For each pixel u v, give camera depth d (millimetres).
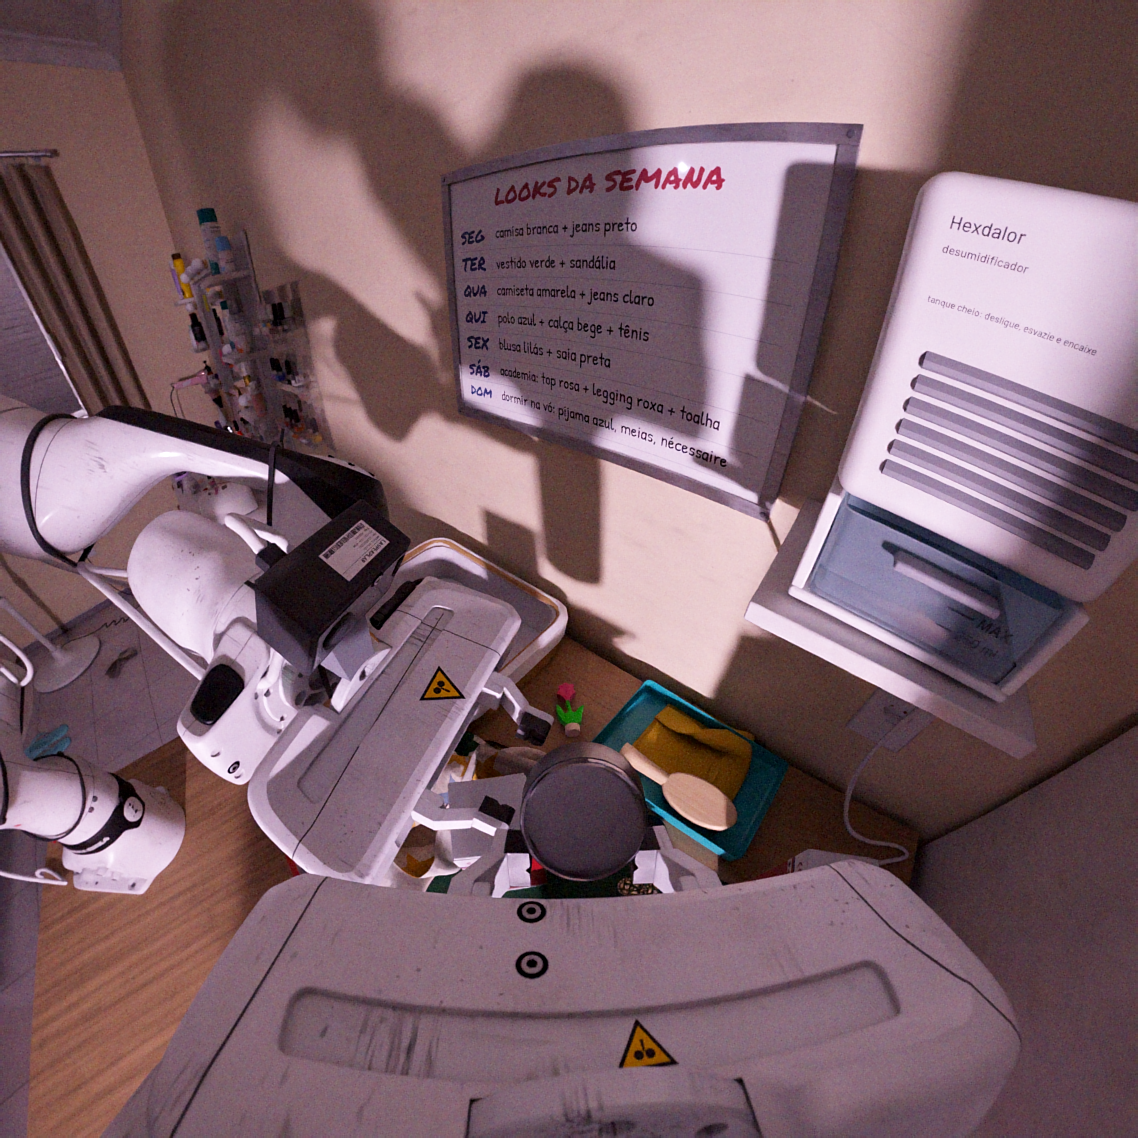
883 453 160
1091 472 101
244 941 67
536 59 239
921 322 122
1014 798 306
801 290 244
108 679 1378
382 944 77
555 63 235
